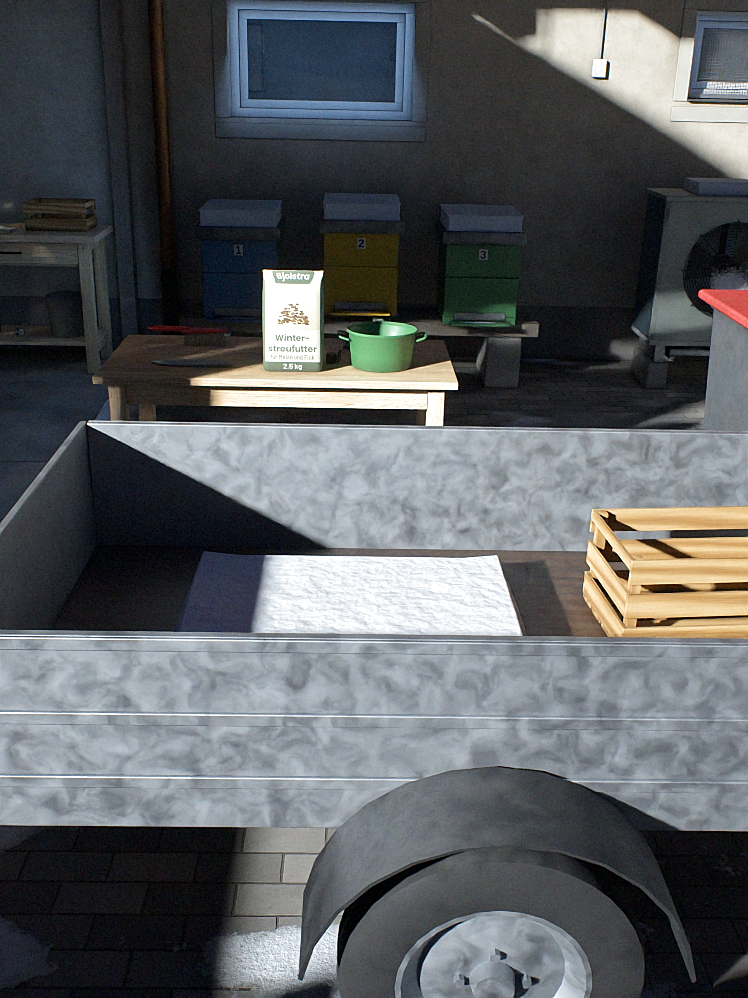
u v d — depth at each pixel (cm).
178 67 621.4
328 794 185.9
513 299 603.3
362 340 351.7
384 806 181.8
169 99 628.0
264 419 558.8
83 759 182.4
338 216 584.6
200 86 625.5
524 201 653.3
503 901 172.8
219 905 233.4
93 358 631.1
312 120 633.6
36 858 246.0
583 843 168.9
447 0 609.8
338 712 179.4
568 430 279.2
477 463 281.9
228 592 247.2
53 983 212.6
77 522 269.3
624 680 177.8
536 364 677.8
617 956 177.2
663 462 282.6
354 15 628.4
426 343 395.3
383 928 174.9
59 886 237.7
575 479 284.1
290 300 344.5
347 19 629.2
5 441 517.1
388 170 645.2
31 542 230.1
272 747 182.0
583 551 292.0
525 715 180.2
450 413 575.8
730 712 180.5
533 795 176.9
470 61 622.4
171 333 670.3
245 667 175.8
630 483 284.7
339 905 169.4
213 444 278.8
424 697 178.5
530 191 651.1
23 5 607.7
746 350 337.4
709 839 257.2
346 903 168.5
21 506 223.3
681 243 595.5
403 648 173.9
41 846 249.8
